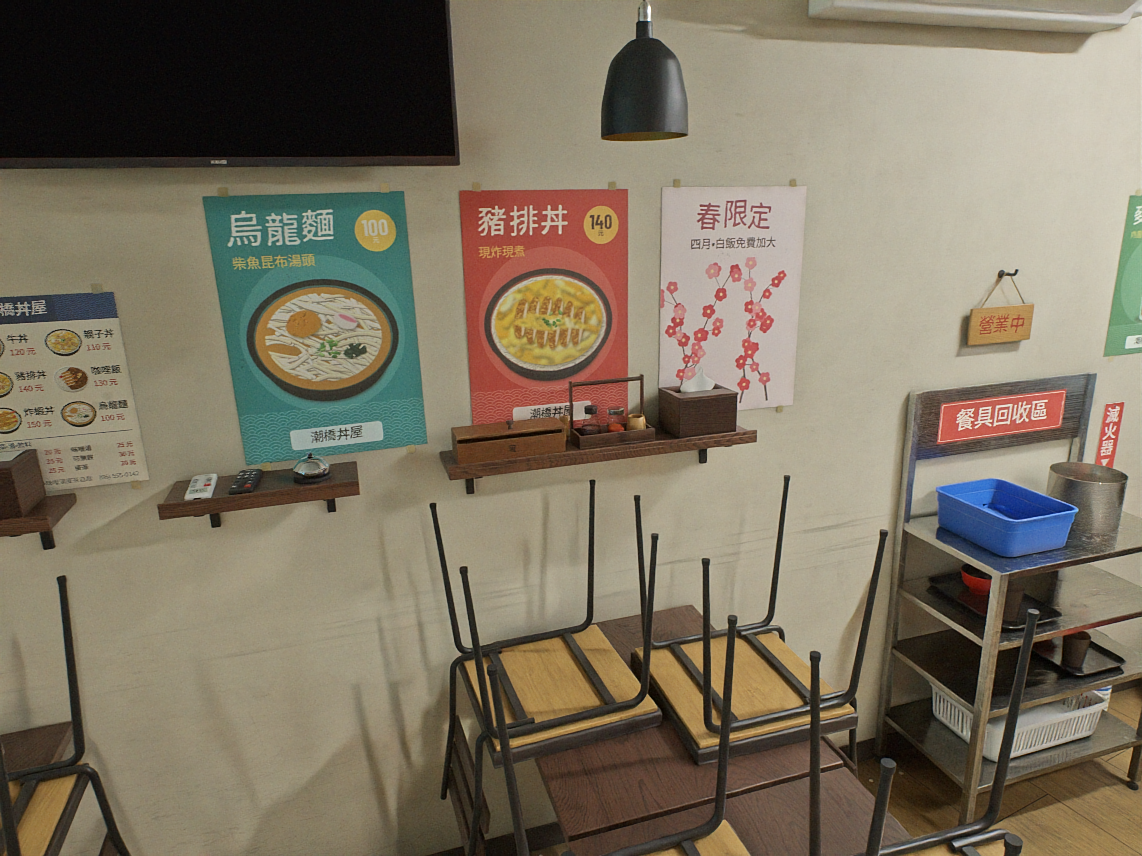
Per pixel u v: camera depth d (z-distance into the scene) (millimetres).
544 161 1761
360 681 1957
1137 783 2459
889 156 2031
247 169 1582
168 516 1527
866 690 2517
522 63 1692
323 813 2022
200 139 1465
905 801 2412
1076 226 2285
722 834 1313
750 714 1627
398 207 1689
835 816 1403
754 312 2026
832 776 1503
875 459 2280
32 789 1451
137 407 1634
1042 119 2149
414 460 1850
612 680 1760
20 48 1347
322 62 1494
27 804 1422
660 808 1434
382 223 1687
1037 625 2152
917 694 2596
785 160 1943
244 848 1979
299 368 1712
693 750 1557
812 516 2263
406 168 1675
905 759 2597
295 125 1508
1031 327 2298
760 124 1898
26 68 1356
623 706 1644
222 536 1758
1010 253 2236
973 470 2411
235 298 1636
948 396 2278
